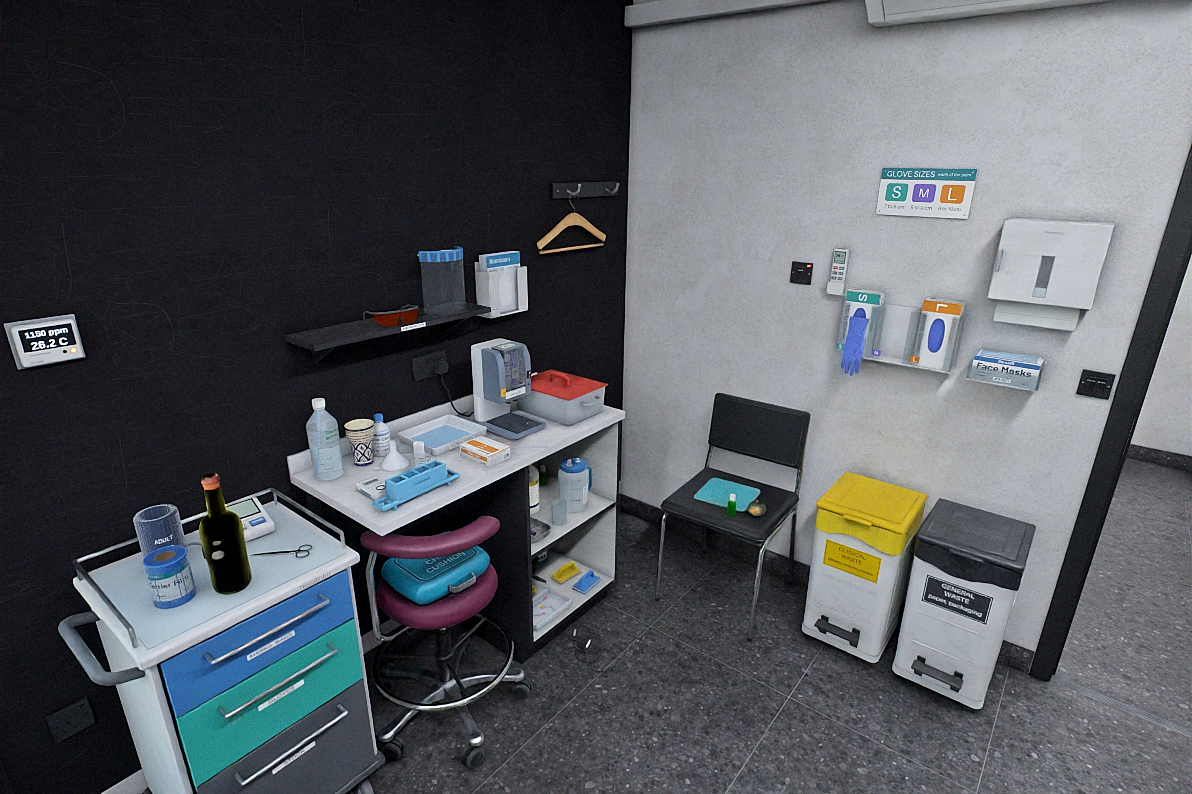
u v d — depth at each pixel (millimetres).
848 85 2295
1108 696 2333
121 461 1613
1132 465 4153
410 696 2309
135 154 1495
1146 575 3032
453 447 2147
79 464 1545
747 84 2517
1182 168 1819
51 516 1524
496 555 2373
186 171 1583
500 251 2451
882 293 2364
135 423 1618
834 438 2678
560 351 2863
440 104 2103
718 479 2835
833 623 2501
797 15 2339
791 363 2709
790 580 2934
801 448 2671
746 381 2865
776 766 2052
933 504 2497
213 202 1645
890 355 2446
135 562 1570
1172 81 1786
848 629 2467
